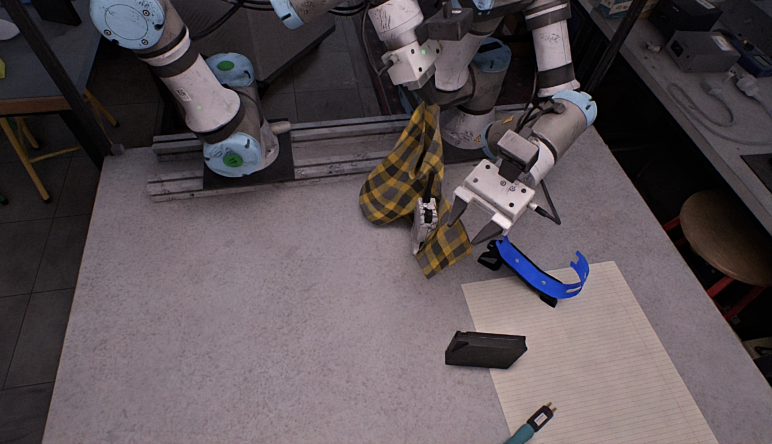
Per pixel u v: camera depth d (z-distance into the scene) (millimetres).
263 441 640
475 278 817
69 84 790
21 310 1473
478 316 773
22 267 1564
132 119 2025
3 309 1472
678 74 1151
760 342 1402
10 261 1575
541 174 539
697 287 835
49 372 1365
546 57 646
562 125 545
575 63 1503
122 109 2060
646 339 767
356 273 809
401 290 794
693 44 1135
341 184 930
